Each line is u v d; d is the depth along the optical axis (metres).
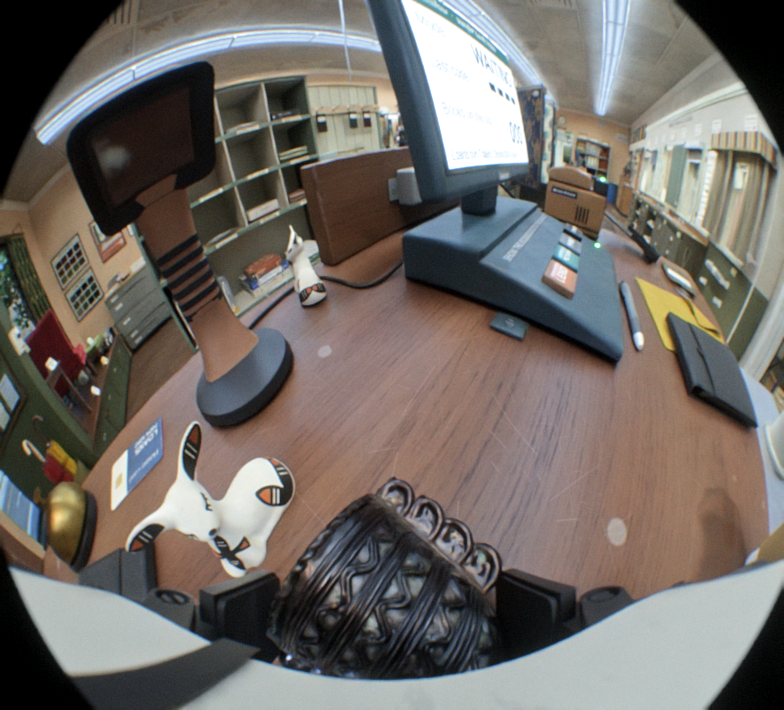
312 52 2.154
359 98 1.457
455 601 0.052
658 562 0.063
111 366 1.463
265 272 1.315
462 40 0.120
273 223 1.460
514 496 0.109
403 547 0.063
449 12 0.097
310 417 0.156
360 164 0.271
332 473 0.129
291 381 0.179
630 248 0.329
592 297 0.176
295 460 0.136
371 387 0.167
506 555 0.092
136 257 2.170
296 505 0.118
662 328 0.173
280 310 0.254
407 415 0.150
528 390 0.151
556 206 0.352
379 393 0.163
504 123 0.205
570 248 0.221
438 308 0.220
